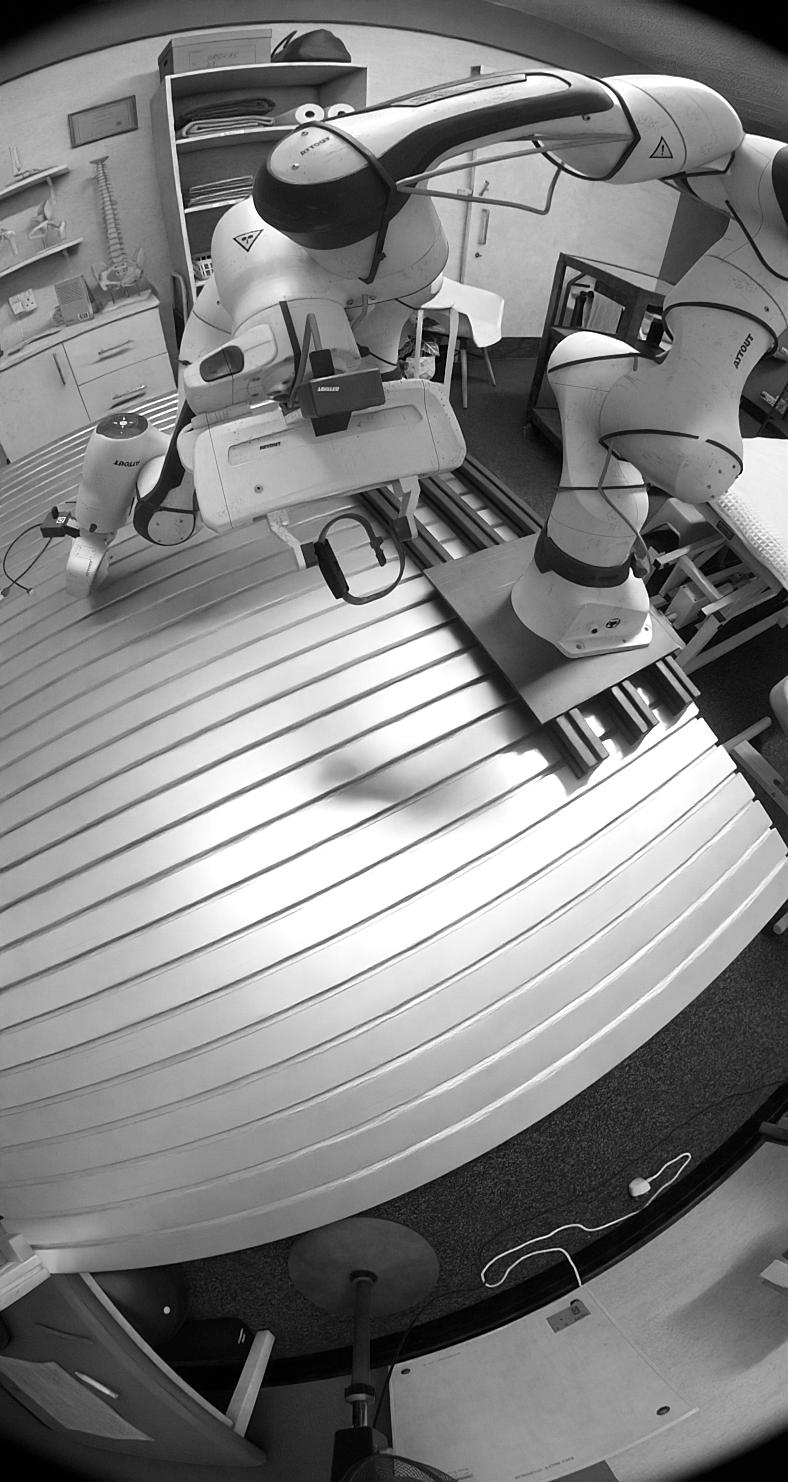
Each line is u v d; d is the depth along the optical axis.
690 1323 0.324
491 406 2.377
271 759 0.623
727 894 0.549
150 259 1.385
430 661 0.693
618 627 0.642
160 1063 0.464
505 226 1.764
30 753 0.626
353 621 0.721
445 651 0.701
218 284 0.247
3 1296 0.172
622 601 0.592
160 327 1.500
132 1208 0.359
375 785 0.612
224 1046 0.470
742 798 0.610
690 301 0.264
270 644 0.701
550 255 2.010
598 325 2.416
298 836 0.581
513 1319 0.599
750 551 0.980
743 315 0.240
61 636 0.710
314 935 0.531
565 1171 0.912
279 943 0.526
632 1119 0.967
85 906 0.530
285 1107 0.442
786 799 1.185
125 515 0.629
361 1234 0.819
